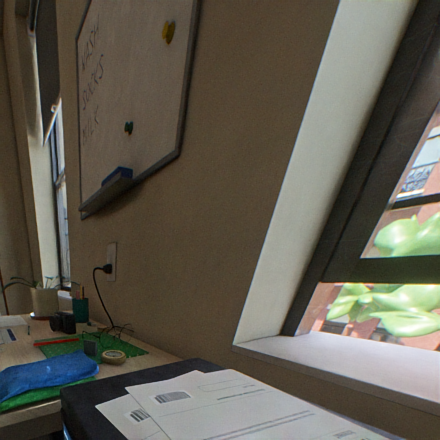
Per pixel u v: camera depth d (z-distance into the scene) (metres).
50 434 0.825
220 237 0.396
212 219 0.404
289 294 0.426
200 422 0.225
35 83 1.433
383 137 0.312
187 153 0.425
